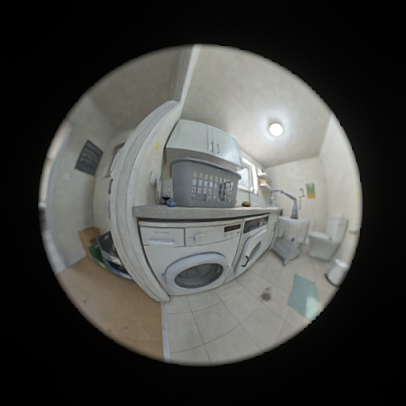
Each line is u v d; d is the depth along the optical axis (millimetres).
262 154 1117
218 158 694
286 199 1078
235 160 752
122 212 152
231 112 349
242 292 256
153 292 149
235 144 787
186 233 310
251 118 319
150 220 281
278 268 307
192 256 313
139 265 160
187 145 549
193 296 296
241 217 475
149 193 424
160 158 521
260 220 536
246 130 632
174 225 294
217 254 355
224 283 466
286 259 295
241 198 1201
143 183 305
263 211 482
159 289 187
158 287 192
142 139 150
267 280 248
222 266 353
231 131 789
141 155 185
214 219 411
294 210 479
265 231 544
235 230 410
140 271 155
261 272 433
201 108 355
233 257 435
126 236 154
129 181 163
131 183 177
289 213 957
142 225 245
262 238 526
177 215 257
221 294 305
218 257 336
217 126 734
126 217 163
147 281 156
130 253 151
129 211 178
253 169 1465
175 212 255
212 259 315
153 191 514
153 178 442
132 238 174
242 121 461
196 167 374
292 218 504
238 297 208
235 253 438
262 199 1548
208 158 715
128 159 143
